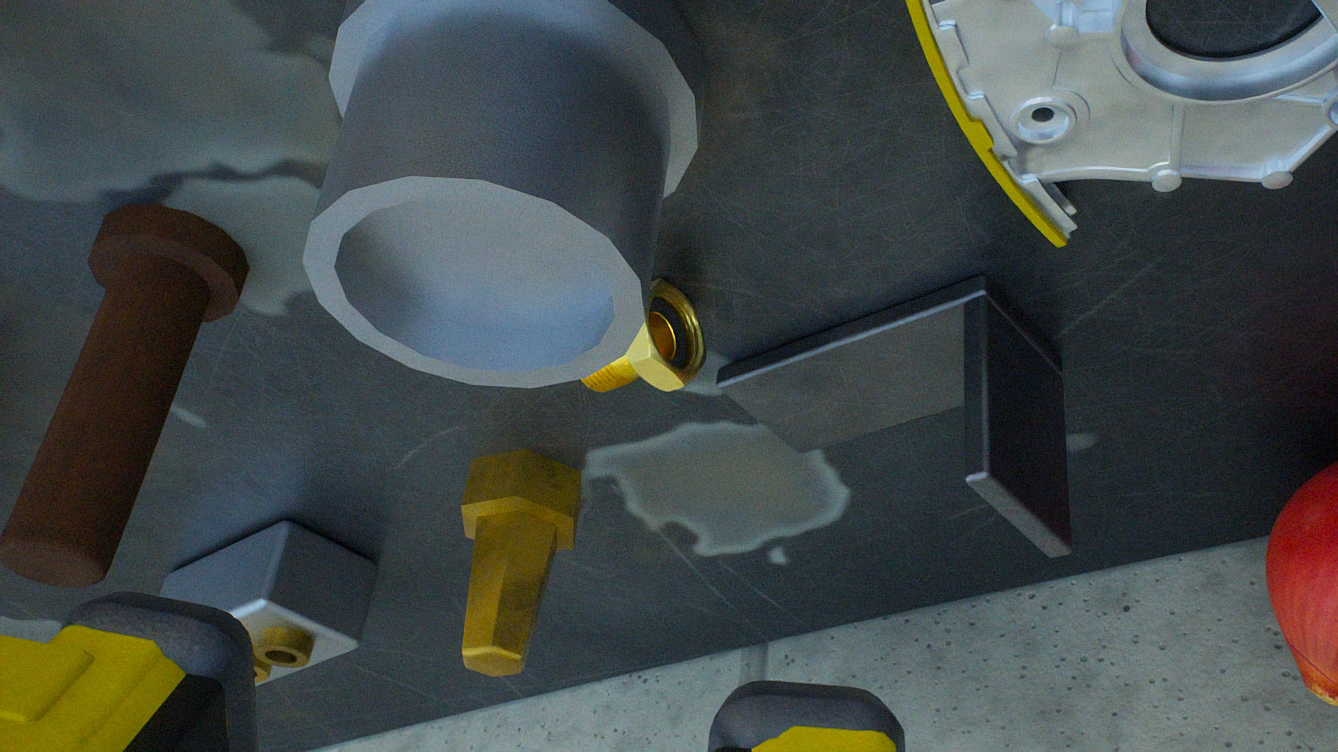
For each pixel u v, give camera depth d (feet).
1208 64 1.205
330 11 1.263
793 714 0.350
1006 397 1.403
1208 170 1.283
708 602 2.112
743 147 1.342
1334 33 1.171
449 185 1.048
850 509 1.856
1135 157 1.267
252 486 1.959
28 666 0.346
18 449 1.934
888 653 2.082
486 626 1.728
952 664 2.009
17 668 0.346
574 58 1.129
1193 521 1.794
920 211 1.390
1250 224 1.364
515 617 1.741
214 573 2.076
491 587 1.753
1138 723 1.809
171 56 1.327
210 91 1.358
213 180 1.458
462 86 1.091
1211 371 1.549
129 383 1.417
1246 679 1.758
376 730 2.650
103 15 1.297
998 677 1.956
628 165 1.129
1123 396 1.600
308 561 2.017
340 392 1.751
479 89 1.089
